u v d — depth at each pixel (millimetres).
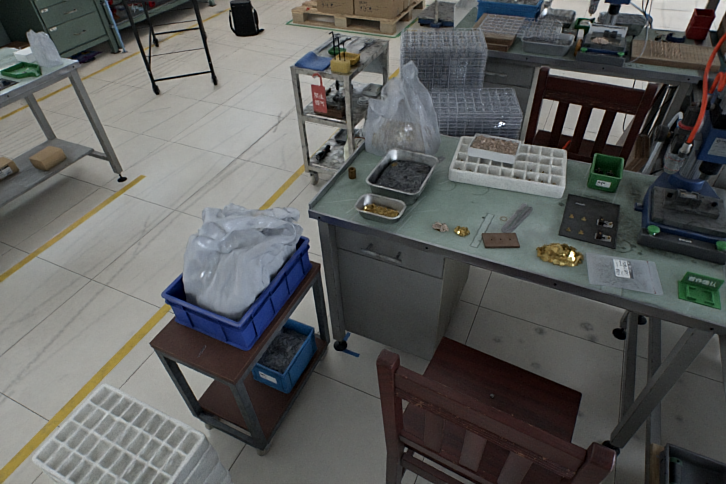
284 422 1724
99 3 4317
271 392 1656
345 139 2898
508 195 1466
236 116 3530
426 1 5501
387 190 1427
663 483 1295
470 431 849
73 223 2641
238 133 3336
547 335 1964
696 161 1316
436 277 1476
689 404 1717
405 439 1078
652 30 2475
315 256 2370
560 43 2283
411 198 1414
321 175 2905
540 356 1890
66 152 2866
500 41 2315
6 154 3238
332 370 1878
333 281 1656
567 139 2263
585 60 2195
